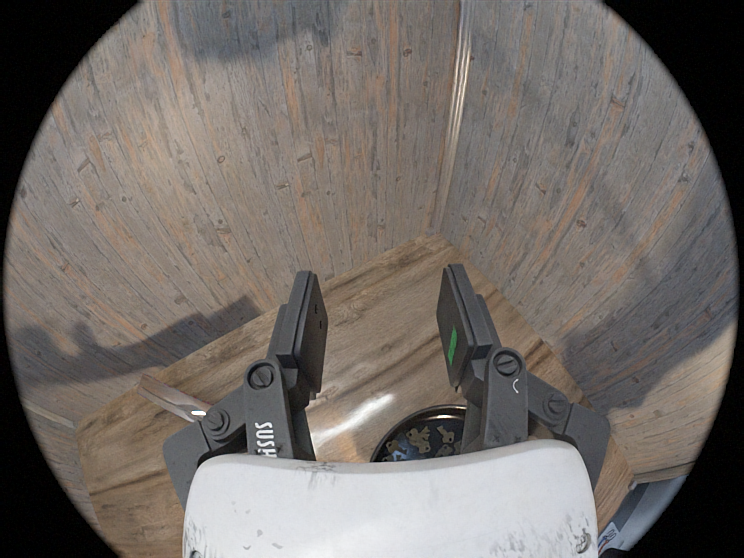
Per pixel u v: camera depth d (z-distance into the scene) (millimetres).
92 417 367
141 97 153
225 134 266
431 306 581
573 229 347
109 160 174
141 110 165
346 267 630
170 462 51
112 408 401
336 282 622
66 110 78
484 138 420
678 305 184
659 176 159
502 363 68
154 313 379
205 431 60
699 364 141
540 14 156
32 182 83
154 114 182
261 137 301
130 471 316
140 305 346
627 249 259
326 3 182
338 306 586
